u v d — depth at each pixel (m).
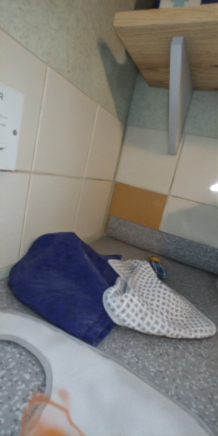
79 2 0.329
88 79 0.398
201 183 0.527
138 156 0.585
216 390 0.215
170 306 0.315
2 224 0.317
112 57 0.445
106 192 0.598
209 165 0.516
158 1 0.393
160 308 0.307
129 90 0.551
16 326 0.231
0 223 0.314
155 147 0.564
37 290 0.273
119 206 0.621
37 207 0.373
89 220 0.557
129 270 0.387
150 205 0.584
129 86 0.545
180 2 0.377
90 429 0.155
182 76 0.391
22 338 0.219
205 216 0.530
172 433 0.164
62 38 0.319
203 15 0.296
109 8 0.393
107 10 0.390
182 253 0.546
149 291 0.330
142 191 0.589
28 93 0.293
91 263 0.325
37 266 0.312
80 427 0.155
